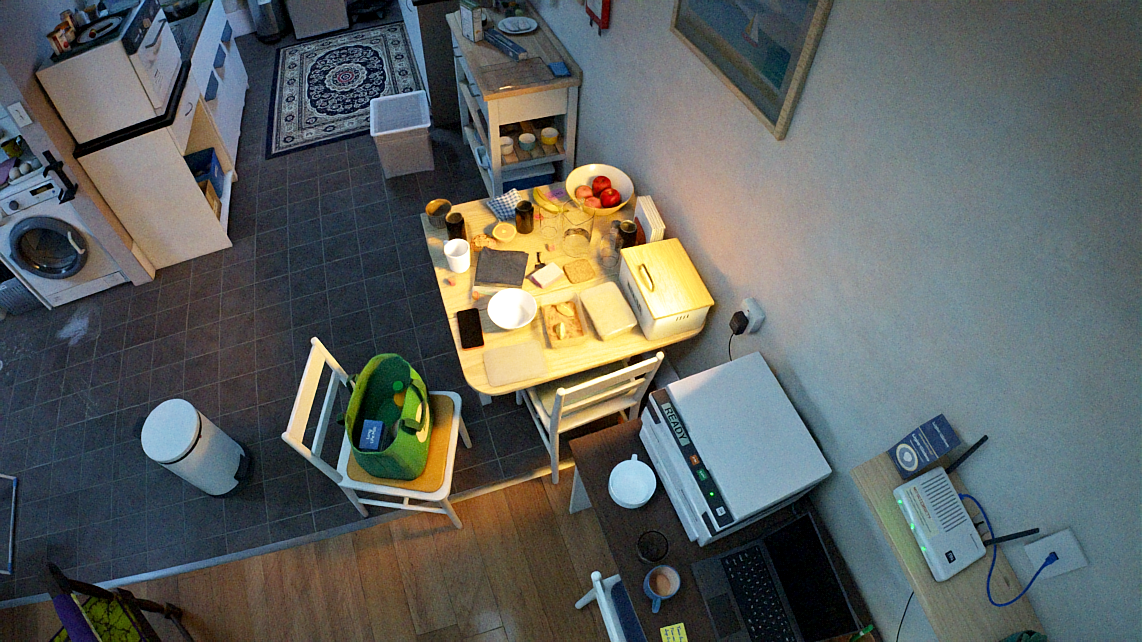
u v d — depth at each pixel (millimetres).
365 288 2690
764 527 1383
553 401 1874
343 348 2482
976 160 739
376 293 2675
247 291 2642
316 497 2068
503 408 2357
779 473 1219
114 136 2033
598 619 1875
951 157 784
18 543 1744
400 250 2844
